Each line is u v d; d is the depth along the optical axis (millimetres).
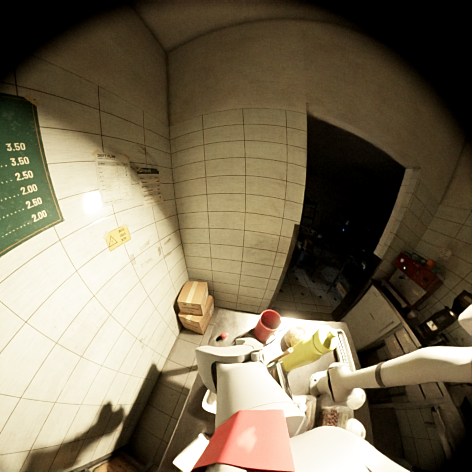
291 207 608
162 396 678
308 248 2442
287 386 154
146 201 535
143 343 698
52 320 128
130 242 525
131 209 455
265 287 1159
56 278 155
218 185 661
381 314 341
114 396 316
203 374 149
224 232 914
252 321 443
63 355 137
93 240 300
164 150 434
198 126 320
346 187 1515
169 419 493
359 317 656
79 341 233
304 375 232
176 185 710
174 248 990
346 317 901
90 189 190
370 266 530
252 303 1368
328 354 256
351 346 230
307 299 1540
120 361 458
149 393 660
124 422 272
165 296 968
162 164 498
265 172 503
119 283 497
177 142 427
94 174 168
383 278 420
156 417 483
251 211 737
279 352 325
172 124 298
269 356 321
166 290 974
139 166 355
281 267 957
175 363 989
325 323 366
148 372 710
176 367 954
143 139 251
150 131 242
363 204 1490
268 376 77
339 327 325
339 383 104
